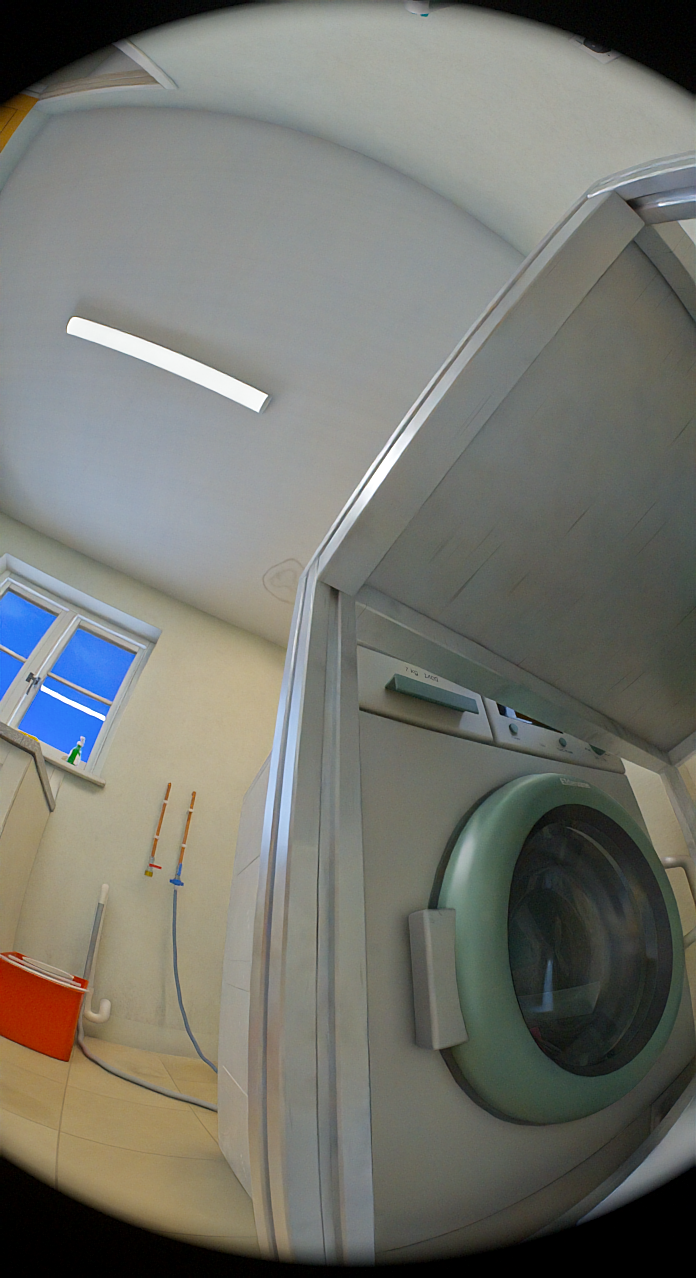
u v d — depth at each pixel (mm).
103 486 1814
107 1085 307
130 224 895
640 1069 122
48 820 1102
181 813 1498
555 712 439
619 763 594
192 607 2377
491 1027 168
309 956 118
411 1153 87
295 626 301
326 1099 73
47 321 1130
